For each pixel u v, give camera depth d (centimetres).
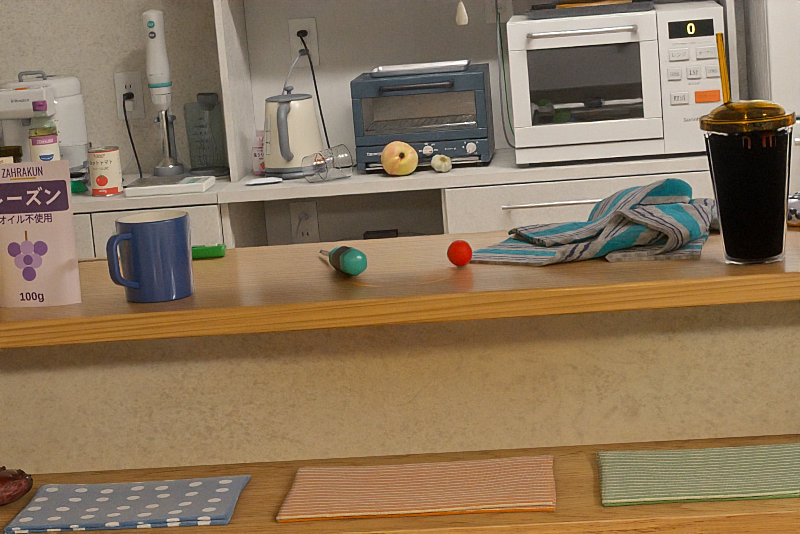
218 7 447.3
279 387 229.2
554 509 202.2
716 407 224.3
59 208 210.6
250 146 472.5
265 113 452.6
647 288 197.4
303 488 215.8
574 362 225.1
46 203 210.7
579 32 422.4
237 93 460.1
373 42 474.6
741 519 196.4
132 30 481.9
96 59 484.2
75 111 467.8
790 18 396.7
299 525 204.8
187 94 483.4
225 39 449.7
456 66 444.9
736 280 196.3
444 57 473.5
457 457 225.8
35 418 233.0
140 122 485.9
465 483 213.6
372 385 228.0
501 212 432.0
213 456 231.6
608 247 211.0
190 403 230.7
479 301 199.4
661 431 225.5
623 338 224.0
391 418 228.5
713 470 210.6
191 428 231.3
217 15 447.6
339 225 484.8
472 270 212.0
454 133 442.1
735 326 222.4
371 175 444.9
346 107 478.1
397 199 482.2
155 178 450.7
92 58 484.2
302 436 230.0
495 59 472.3
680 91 426.8
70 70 485.3
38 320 204.7
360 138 444.5
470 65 461.5
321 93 478.1
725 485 203.9
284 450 230.6
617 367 224.7
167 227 207.2
